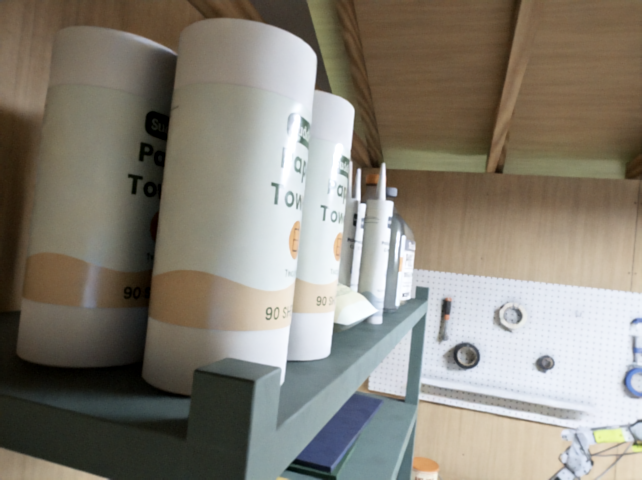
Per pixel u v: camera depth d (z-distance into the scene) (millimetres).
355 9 1716
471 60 1809
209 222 342
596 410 1903
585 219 2063
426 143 2307
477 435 2143
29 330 385
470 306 2157
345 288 718
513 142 2169
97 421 285
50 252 381
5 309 593
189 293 342
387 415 1314
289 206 371
